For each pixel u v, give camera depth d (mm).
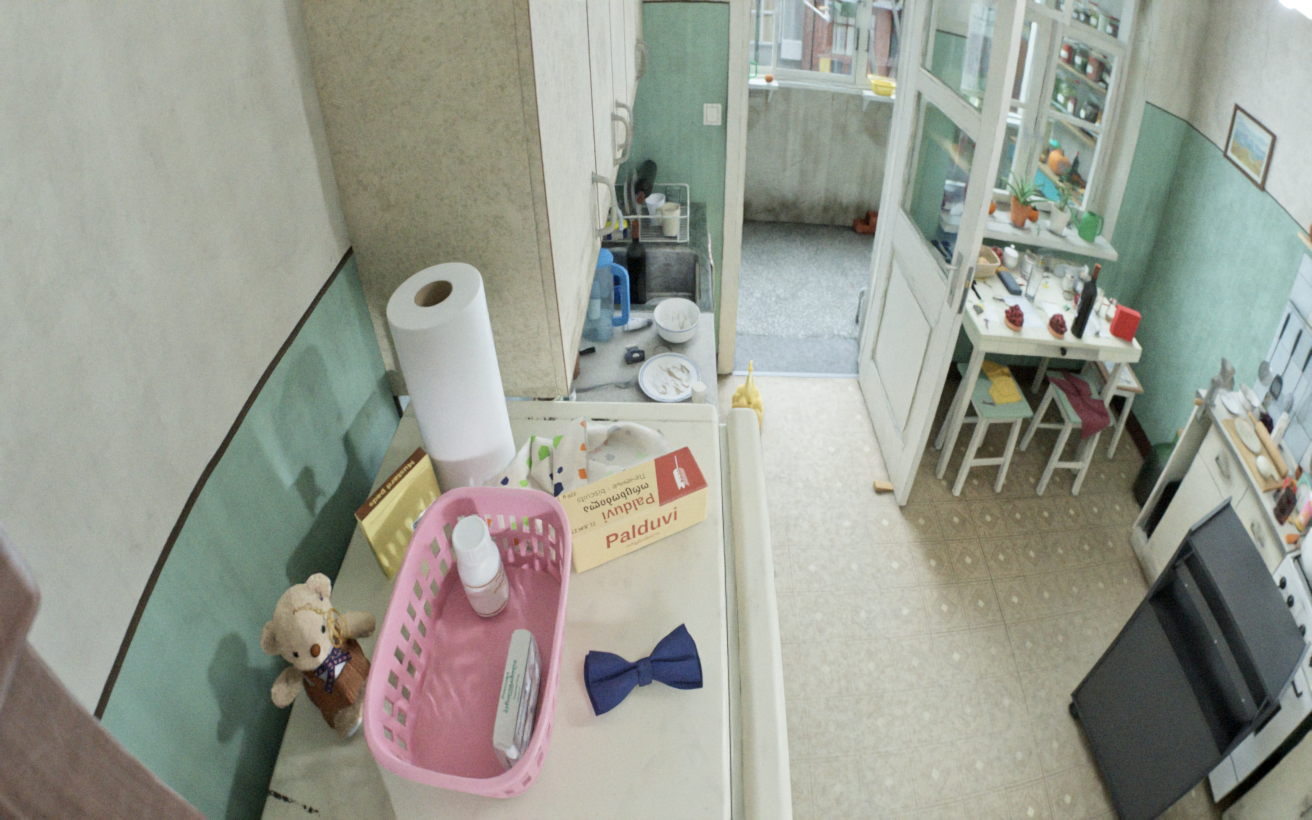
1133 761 1310
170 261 369
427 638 530
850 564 2290
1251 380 1613
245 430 492
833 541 2373
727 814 441
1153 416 2453
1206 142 1796
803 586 2235
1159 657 1247
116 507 306
